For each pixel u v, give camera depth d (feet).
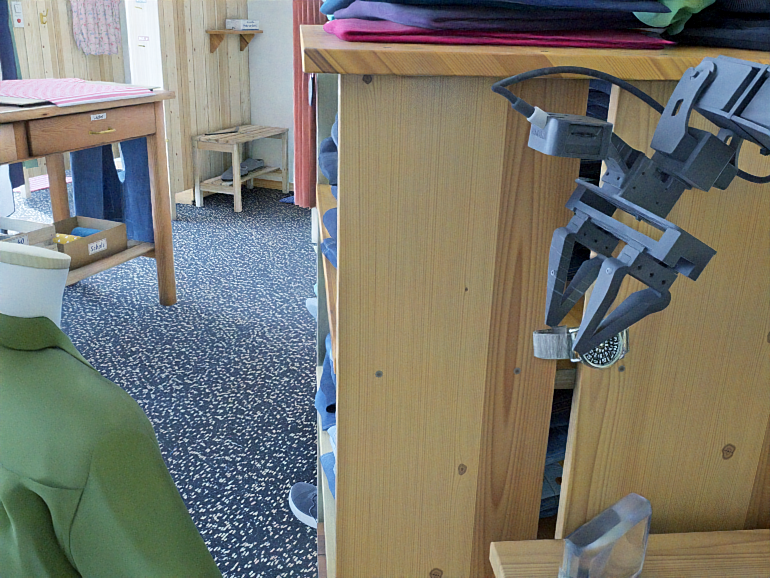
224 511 6.464
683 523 2.717
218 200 16.750
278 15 16.616
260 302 11.051
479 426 2.490
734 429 2.601
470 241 2.268
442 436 2.488
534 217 2.263
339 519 2.556
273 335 9.954
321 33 3.093
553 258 2.039
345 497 2.529
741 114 1.673
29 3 15.784
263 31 16.872
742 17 2.990
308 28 3.784
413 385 2.413
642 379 2.495
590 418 2.525
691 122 2.215
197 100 15.702
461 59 1.989
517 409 2.483
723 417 2.580
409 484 2.538
